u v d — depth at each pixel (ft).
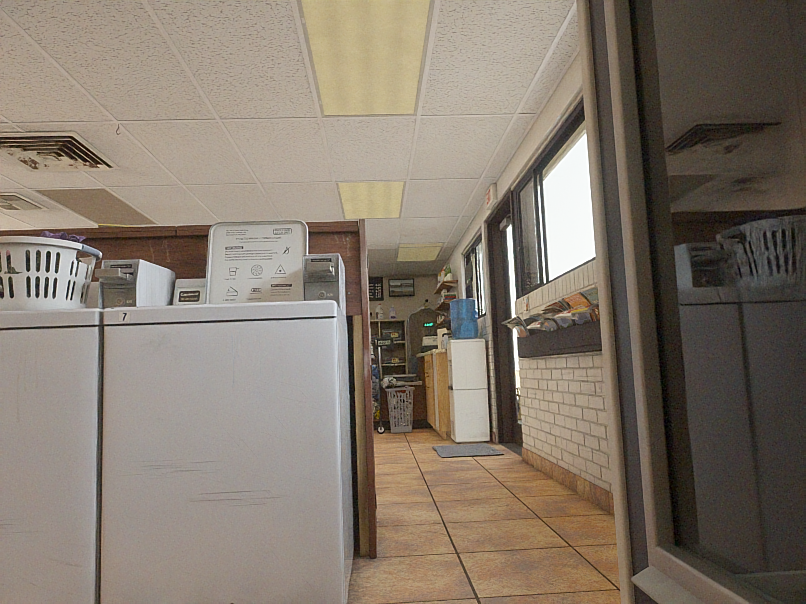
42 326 5.372
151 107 11.049
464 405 18.027
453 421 18.199
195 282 7.397
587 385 9.801
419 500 10.389
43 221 18.474
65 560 5.158
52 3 7.917
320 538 5.281
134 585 5.162
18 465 5.219
